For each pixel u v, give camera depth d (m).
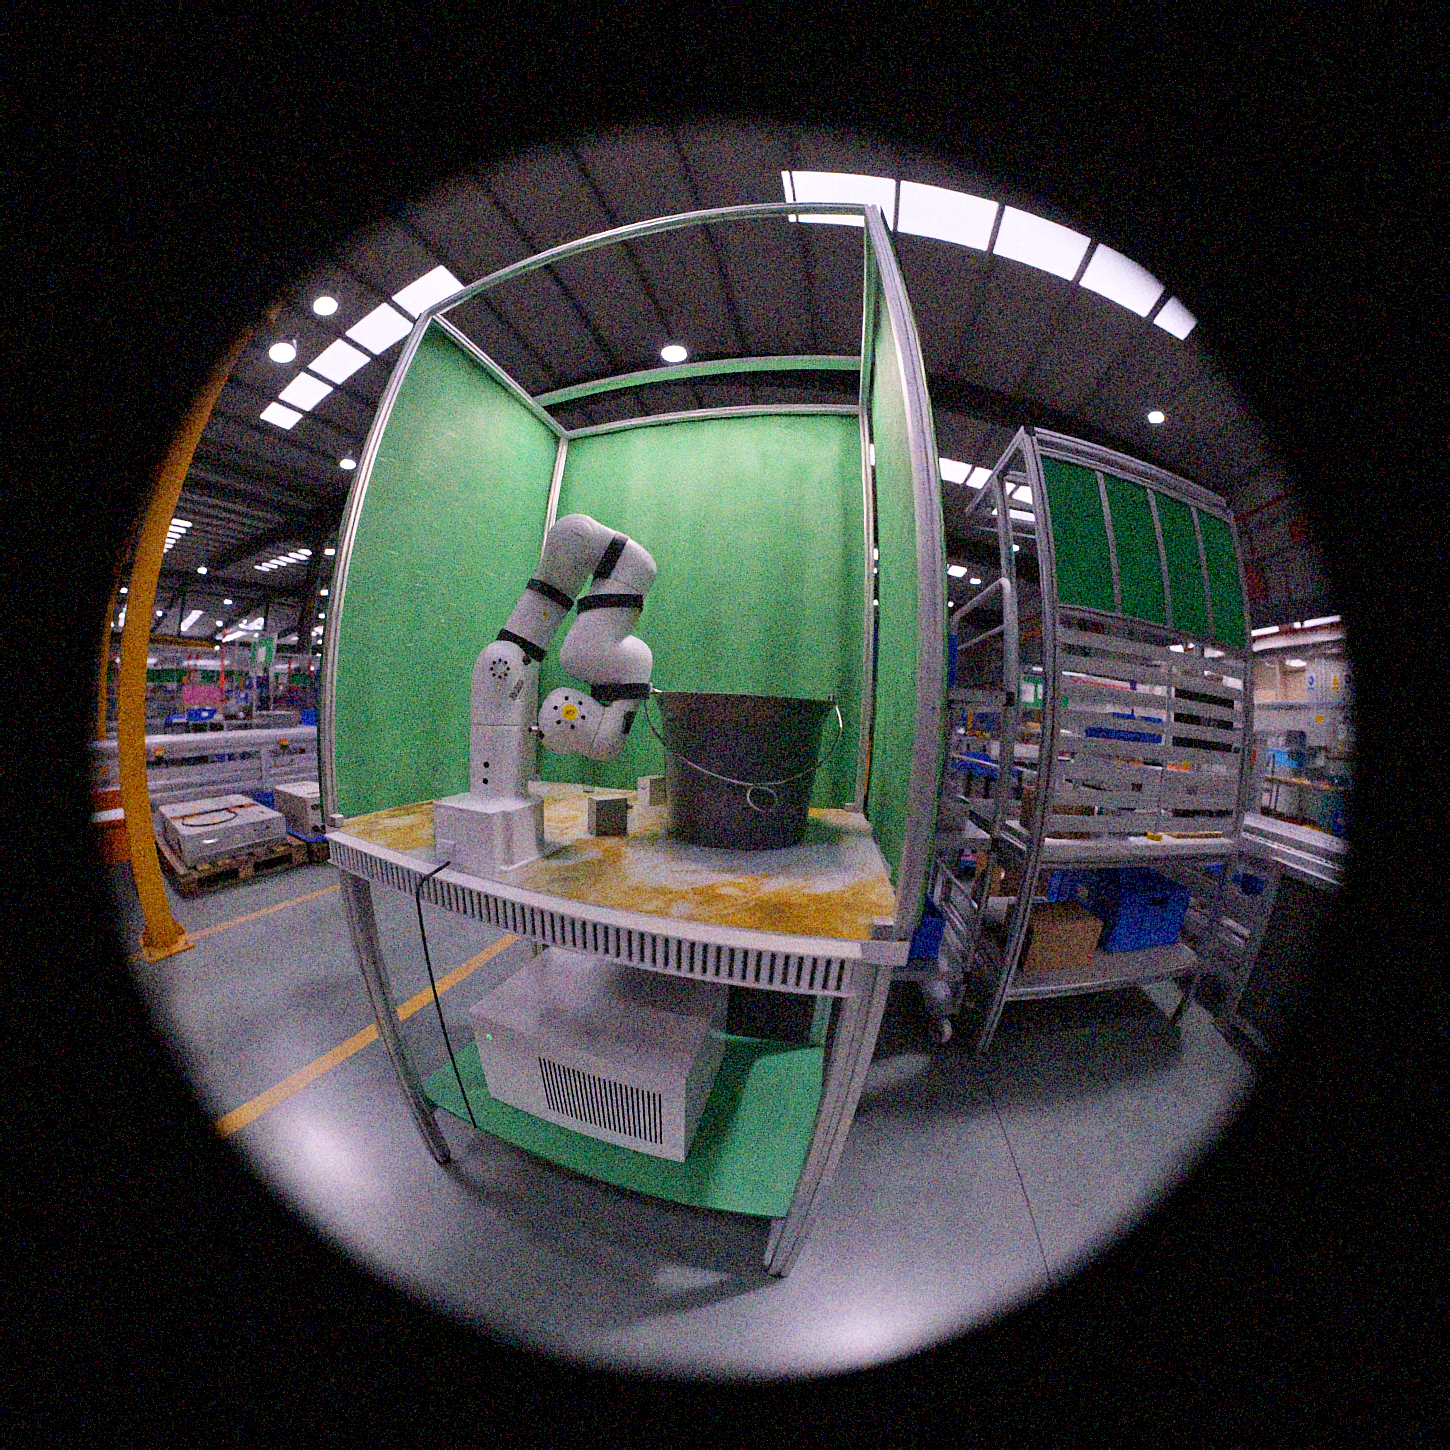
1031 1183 0.584
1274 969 0.618
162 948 0.746
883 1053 1.236
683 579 1.082
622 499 1.094
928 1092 1.022
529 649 0.648
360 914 0.587
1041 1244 0.388
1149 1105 0.656
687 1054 0.675
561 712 0.565
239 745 2.507
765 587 1.033
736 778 0.667
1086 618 1.015
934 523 0.364
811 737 0.704
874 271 0.466
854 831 0.828
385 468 0.590
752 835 0.683
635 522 1.092
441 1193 0.548
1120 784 2.032
